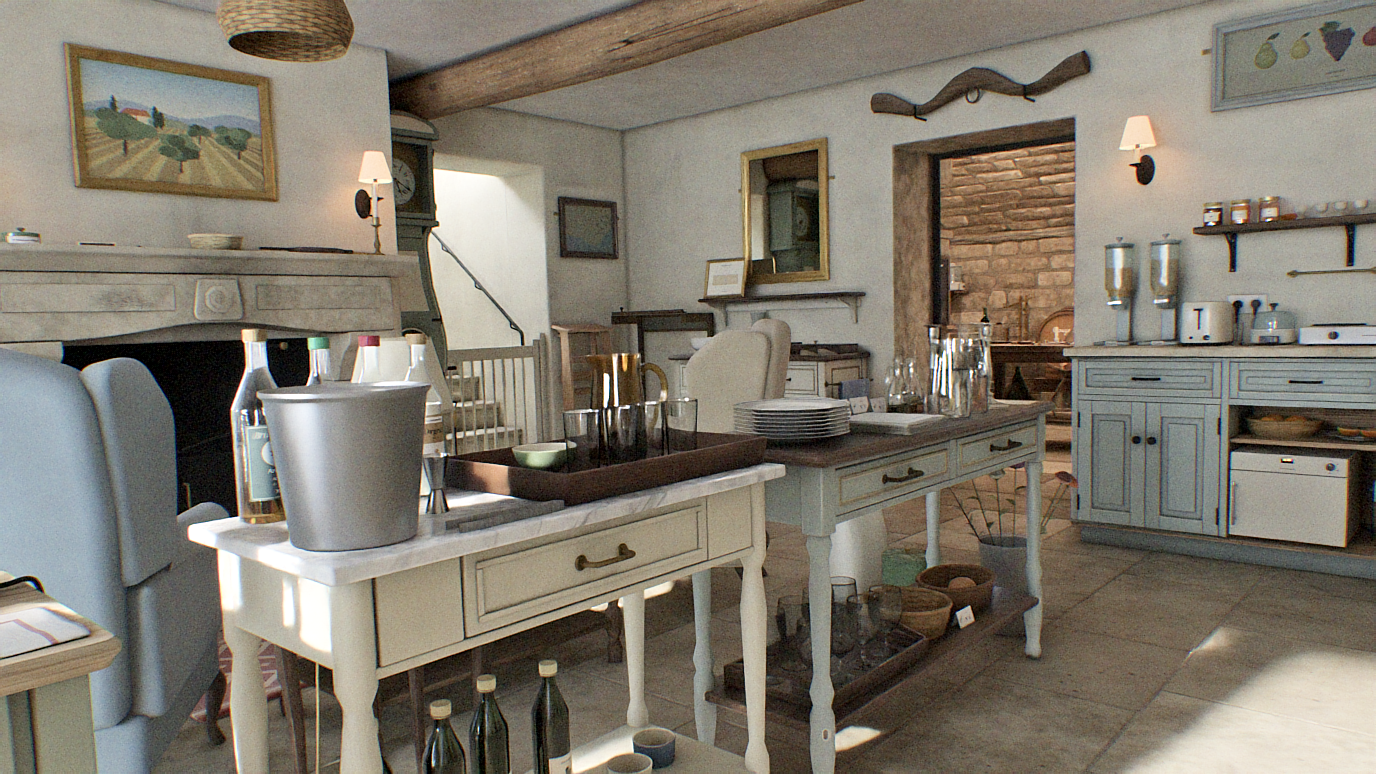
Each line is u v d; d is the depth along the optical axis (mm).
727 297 5947
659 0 3882
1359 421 3966
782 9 3550
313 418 1166
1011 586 3099
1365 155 3889
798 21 4321
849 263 5555
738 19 3671
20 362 1661
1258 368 3786
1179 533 4030
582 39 4170
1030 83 4707
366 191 4524
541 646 2760
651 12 3899
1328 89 3931
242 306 3847
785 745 2385
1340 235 3968
